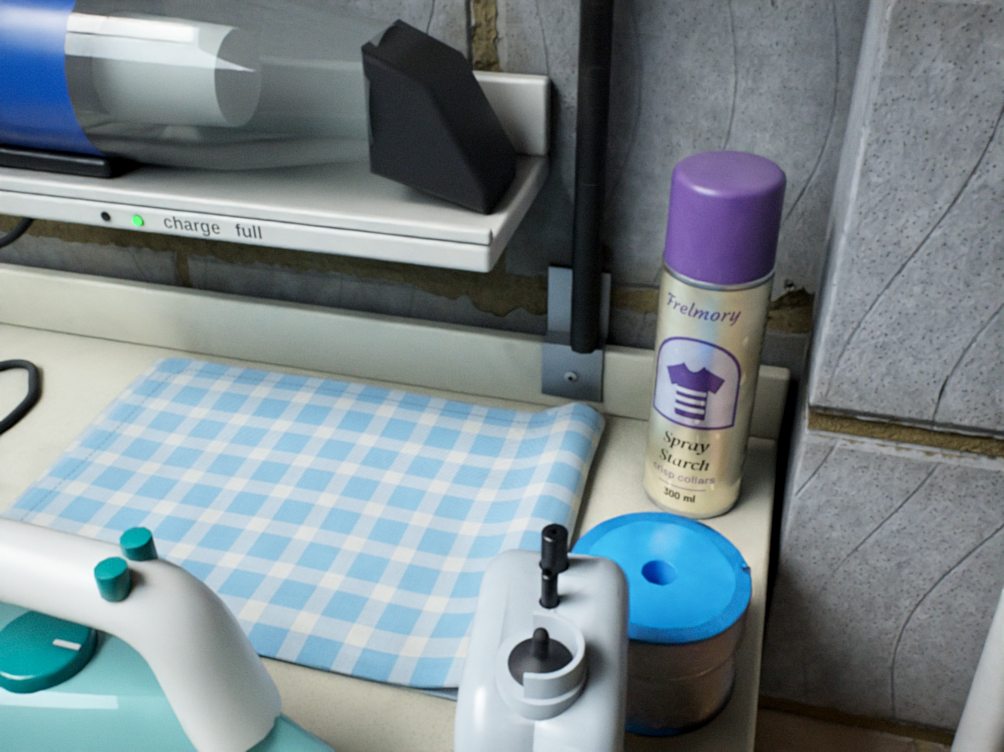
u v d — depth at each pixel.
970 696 0.502
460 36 0.564
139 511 0.584
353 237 0.505
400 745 0.457
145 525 0.574
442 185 0.510
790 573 0.577
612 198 0.593
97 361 0.728
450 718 0.469
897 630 0.578
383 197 0.536
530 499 0.571
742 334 0.509
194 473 0.612
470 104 0.517
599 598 0.353
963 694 0.592
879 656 0.593
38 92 0.520
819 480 0.535
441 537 0.562
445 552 0.551
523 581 0.361
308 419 0.655
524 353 0.653
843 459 0.524
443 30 0.565
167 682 0.365
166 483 0.604
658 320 0.533
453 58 0.517
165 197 0.524
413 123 0.495
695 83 0.543
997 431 0.490
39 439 0.652
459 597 0.520
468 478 0.604
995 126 0.414
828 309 0.481
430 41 0.521
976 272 0.450
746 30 0.521
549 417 0.642
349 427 0.647
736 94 0.540
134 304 0.724
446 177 0.507
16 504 0.587
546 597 0.347
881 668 0.598
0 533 0.370
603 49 0.524
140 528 0.366
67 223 0.720
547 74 0.563
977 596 0.549
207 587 0.374
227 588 0.532
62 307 0.746
